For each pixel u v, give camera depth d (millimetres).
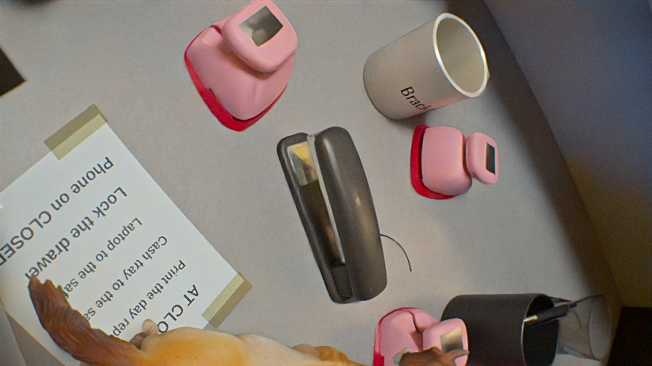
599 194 731
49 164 261
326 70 420
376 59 435
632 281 797
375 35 470
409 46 398
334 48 430
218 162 339
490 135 583
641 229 718
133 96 303
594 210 757
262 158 363
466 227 519
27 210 249
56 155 265
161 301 295
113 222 283
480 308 439
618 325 818
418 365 240
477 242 529
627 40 550
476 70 428
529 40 640
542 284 620
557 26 600
